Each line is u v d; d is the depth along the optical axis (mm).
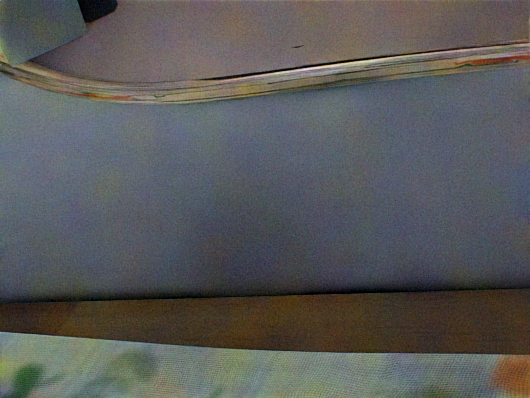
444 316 167
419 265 175
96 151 184
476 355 157
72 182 189
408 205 169
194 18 71
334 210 174
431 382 156
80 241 196
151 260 193
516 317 162
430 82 157
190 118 174
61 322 197
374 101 161
